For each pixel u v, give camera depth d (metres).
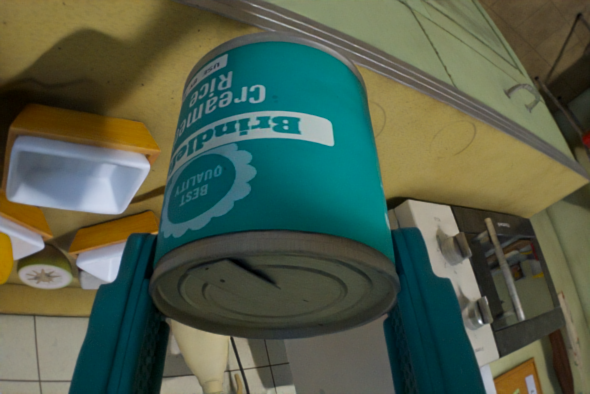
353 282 0.124
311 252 0.099
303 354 0.736
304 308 0.142
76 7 0.231
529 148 0.571
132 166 0.319
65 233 0.496
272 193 0.107
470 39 0.694
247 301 0.135
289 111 0.123
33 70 0.264
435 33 0.566
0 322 0.573
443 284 0.121
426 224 0.591
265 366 0.835
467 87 0.525
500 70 0.720
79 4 0.229
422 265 0.128
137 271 0.126
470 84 0.541
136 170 0.335
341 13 0.401
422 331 0.109
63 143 0.288
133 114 0.340
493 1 1.452
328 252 0.100
